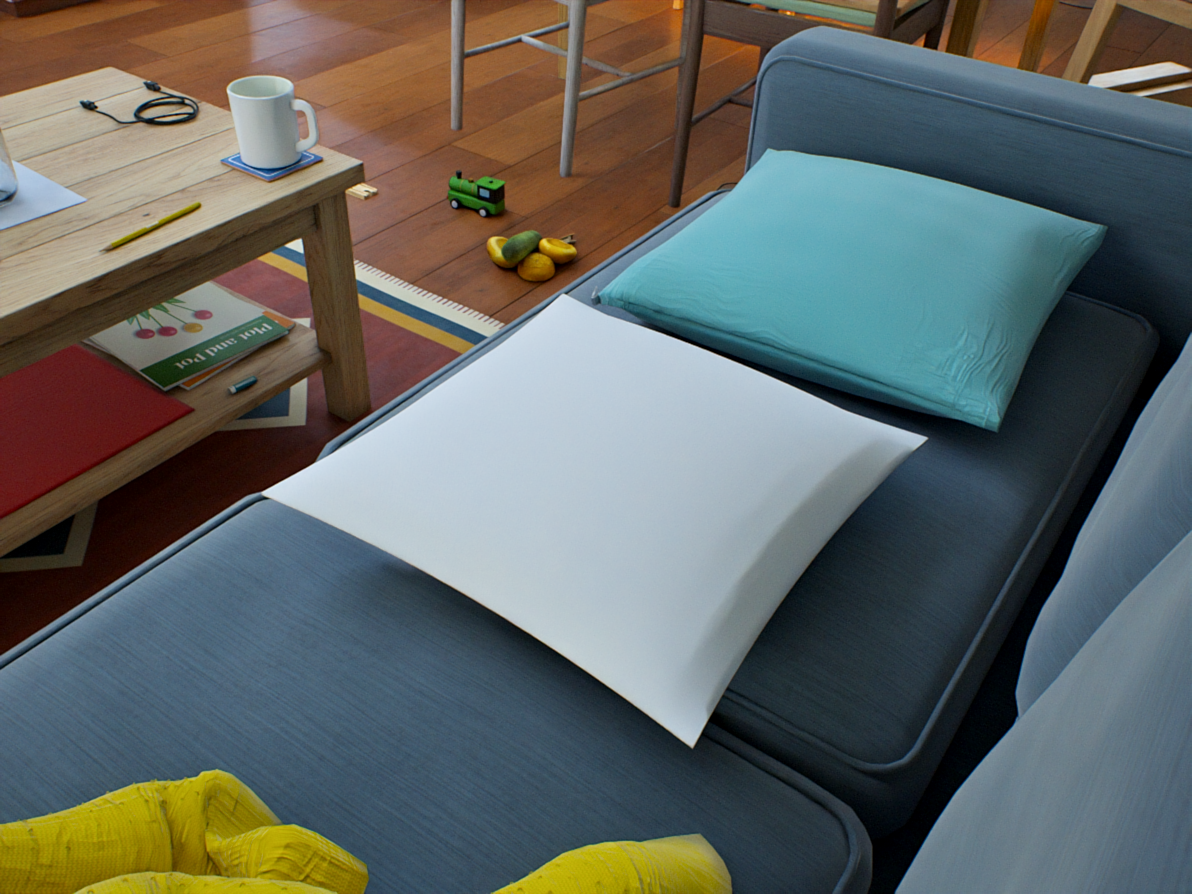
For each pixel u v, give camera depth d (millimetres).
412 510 742
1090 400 1042
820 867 644
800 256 1020
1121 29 3434
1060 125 1177
